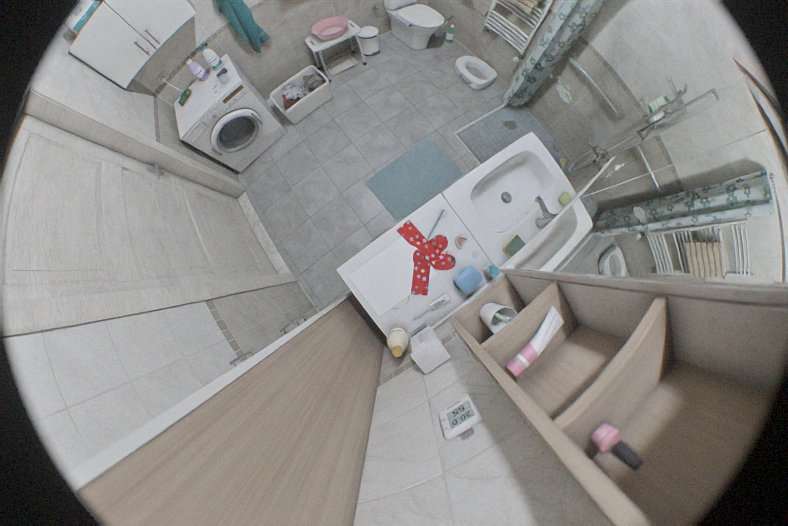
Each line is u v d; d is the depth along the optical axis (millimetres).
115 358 258
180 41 685
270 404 324
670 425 78
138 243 612
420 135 1893
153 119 813
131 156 656
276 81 1761
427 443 368
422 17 1473
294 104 1713
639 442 99
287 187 1876
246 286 1134
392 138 1891
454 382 528
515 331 365
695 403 64
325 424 405
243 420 248
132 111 596
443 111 1903
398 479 302
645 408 127
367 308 997
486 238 1008
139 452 67
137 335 379
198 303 738
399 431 457
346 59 1924
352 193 1873
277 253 1851
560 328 365
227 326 832
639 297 184
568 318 365
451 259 987
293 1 1032
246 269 1441
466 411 373
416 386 624
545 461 186
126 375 268
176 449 116
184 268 865
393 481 301
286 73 1751
